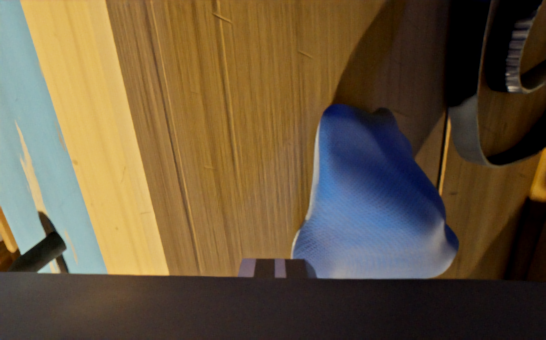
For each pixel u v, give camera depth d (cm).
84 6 12.4
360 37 19.4
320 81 18.7
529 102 34.7
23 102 21.4
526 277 46.7
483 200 36.3
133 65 13.3
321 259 20.1
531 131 36.9
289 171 19.3
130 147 14.4
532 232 44.3
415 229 18.4
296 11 16.6
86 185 17.4
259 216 19.1
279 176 19.0
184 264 17.3
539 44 31.6
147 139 14.4
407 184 18.6
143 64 13.5
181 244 16.9
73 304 6.6
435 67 24.4
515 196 40.9
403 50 21.9
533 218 43.6
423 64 23.5
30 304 6.8
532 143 36.0
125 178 15.2
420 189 18.5
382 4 19.7
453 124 27.6
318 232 20.1
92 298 6.7
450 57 24.9
